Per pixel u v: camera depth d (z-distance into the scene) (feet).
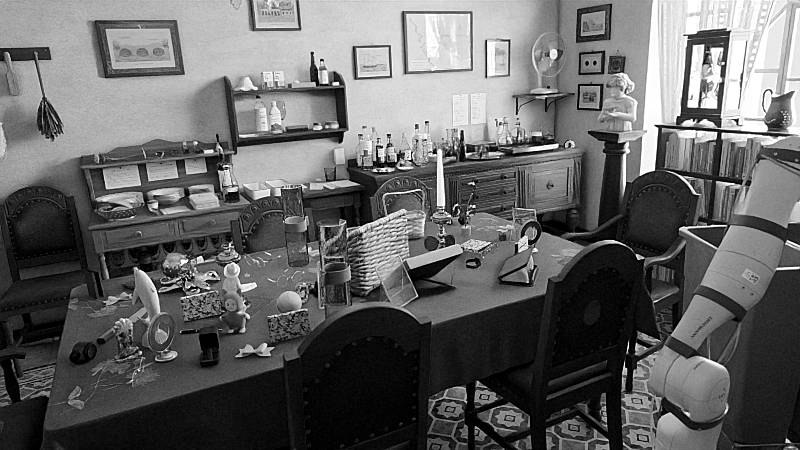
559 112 16.242
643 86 13.526
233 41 11.870
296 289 6.745
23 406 6.259
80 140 10.988
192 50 11.545
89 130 11.020
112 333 5.773
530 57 15.507
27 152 10.632
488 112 15.277
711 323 3.045
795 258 6.269
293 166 13.094
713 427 2.904
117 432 4.496
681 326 3.065
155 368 5.155
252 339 5.636
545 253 7.779
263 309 6.359
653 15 13.003
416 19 13.631
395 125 14.071
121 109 11.194
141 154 11.111
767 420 6.294
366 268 6.504
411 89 14.049
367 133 13.769
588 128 15.338
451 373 5.999
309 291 6.725
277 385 5.072
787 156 3.049
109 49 10.826
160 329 5.704
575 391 6.300
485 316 6.050
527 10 15.111
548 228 16.311
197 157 11.464
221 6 11.609
